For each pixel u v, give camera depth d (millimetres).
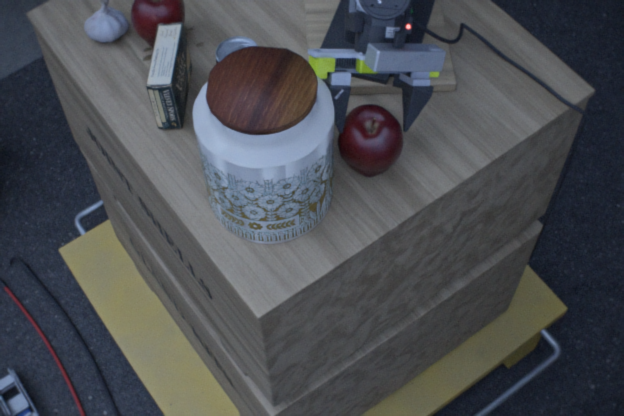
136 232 1505
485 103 1145
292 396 1309
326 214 1057
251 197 951
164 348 1739
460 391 1686
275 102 895
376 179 1083
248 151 904
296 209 984
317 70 976
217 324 1273
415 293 1294
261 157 902
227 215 1010
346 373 1368
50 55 1273
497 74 1172
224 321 1207
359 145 1014
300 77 912
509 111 1138
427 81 1023
